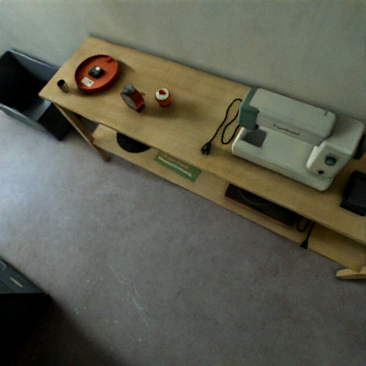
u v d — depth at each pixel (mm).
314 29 842
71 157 2171
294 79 1054
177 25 1119
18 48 2196
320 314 1527
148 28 1222
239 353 1516
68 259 1864
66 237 1926
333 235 1393
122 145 1778
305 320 1527
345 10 768
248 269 1674
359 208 929
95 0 1235
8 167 2230
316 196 984
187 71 1287
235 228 1777
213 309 1621
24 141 2306
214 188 1582
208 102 1204
